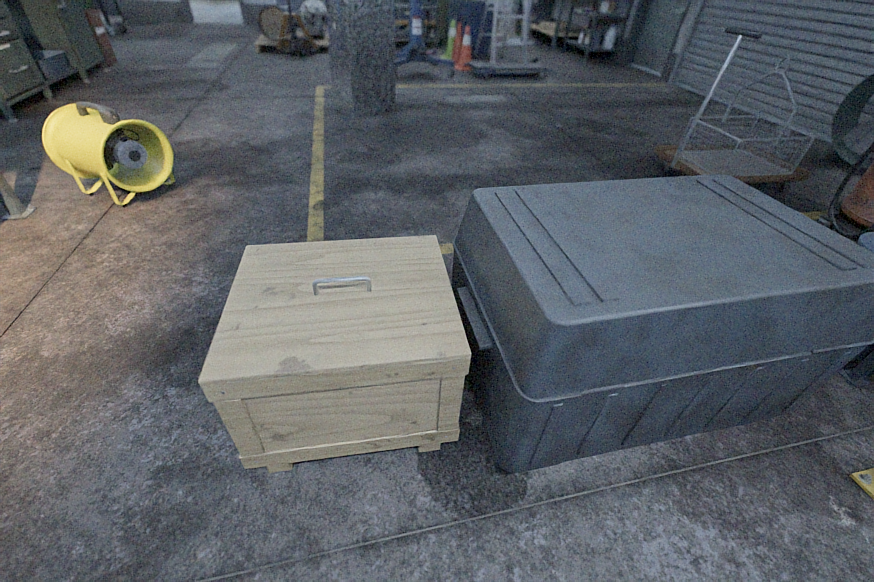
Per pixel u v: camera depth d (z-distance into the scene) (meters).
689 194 1.150
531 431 0.880
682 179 1.232
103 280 1.622
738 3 4.000
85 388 1.229
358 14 2.961
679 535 0.977
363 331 0.907
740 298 0.792
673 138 3.298
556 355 0.749
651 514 1.011
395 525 0.969
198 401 1.210
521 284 0.823
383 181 2.431
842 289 0.844
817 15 3.363
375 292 1.013
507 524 0.980
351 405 0.926
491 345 0.965
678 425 1.029
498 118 3.502
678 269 0.858
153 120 3.105
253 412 0.884
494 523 0.981
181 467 1.055
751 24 3.896
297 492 1.018
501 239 0.923
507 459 0.975
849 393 1.335
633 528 0.984
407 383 0.908
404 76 4.580
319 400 0.895
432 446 1.104
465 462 1.098
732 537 0.979
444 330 0.920
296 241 1.895
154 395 1.220
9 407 1.171
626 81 4.895
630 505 1.026
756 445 1.172
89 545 0.913
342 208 2.156
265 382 0.818
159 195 2.187
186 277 1.658
